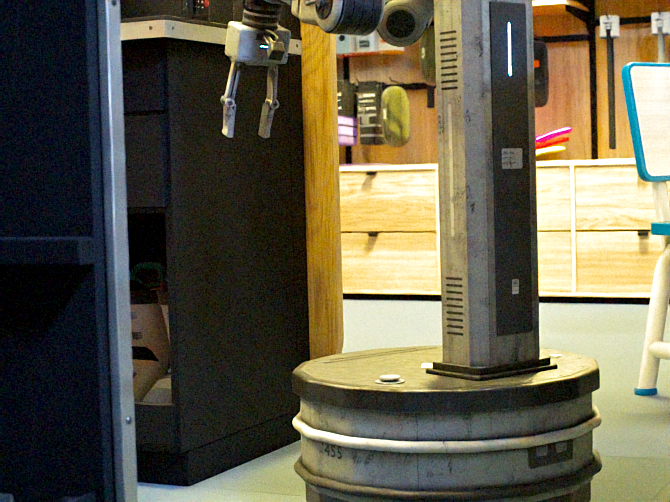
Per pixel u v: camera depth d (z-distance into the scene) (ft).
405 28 8.464
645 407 10.897
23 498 5.222
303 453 7.658
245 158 9.251
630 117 11.519
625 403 11.107
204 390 8.763
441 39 7.210
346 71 21.598
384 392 6.959
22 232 5.141
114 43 5.036
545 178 18.940
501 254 7.187
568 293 18.885
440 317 17.782
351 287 20.315
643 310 17.881
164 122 8.388
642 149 11.456
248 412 9.283
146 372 9.407
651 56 19.537
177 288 8.473
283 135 9.749
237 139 9.152
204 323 8.765
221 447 8.981
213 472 8.886
